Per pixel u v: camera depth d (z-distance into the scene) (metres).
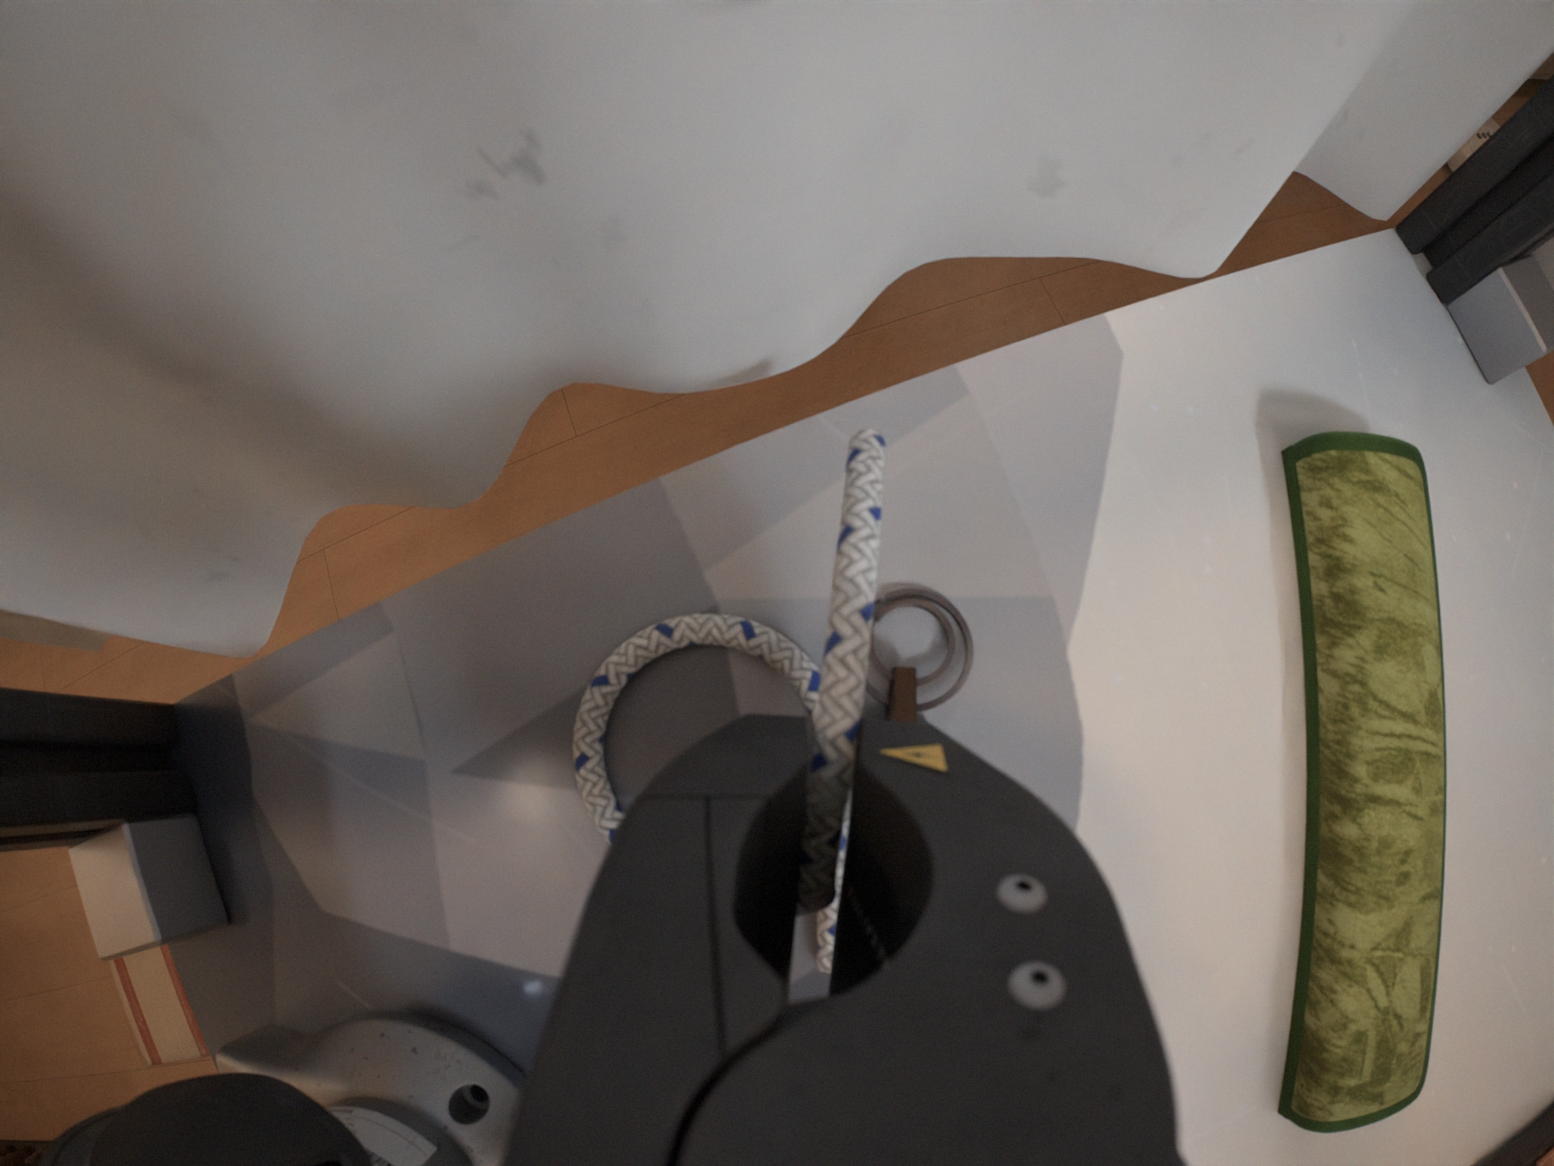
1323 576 0.199
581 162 0.122
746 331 0.196
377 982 0.194
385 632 0.214
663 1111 0.057
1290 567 0.214
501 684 0.211
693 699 0.209
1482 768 0.200
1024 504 0.219
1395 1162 0.173
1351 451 0.197
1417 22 0.153
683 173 0.129
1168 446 0.222
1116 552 0.216
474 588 0.216
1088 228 0.217
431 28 0.087
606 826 0.194
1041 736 0.206
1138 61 0.144
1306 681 0.206
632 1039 0.064
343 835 0.202
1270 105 0.149
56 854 1.001
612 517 0.219
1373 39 0.120
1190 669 0.209
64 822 0.144
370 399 0.152
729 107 0.115
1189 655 0.210
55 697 0.155
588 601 0.215
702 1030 0.066
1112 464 0.221
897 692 0.199
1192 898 0.196
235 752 0.207
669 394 1.139
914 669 0.200
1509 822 0.196
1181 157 0.178
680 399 1.137
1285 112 0.150
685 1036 0.065
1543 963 0.184
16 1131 0.868
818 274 0.182
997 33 0.136
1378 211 0.236
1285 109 0.149
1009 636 0.212
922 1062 0.063
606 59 0.098
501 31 0.089
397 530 1.106
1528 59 0.136
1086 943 0.078
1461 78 0.160
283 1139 0.102
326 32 0.083
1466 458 0.221
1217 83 0.148
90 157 0.064
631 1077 0.060
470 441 0.198
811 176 0.142
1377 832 0.176
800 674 0.202
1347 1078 0.162
